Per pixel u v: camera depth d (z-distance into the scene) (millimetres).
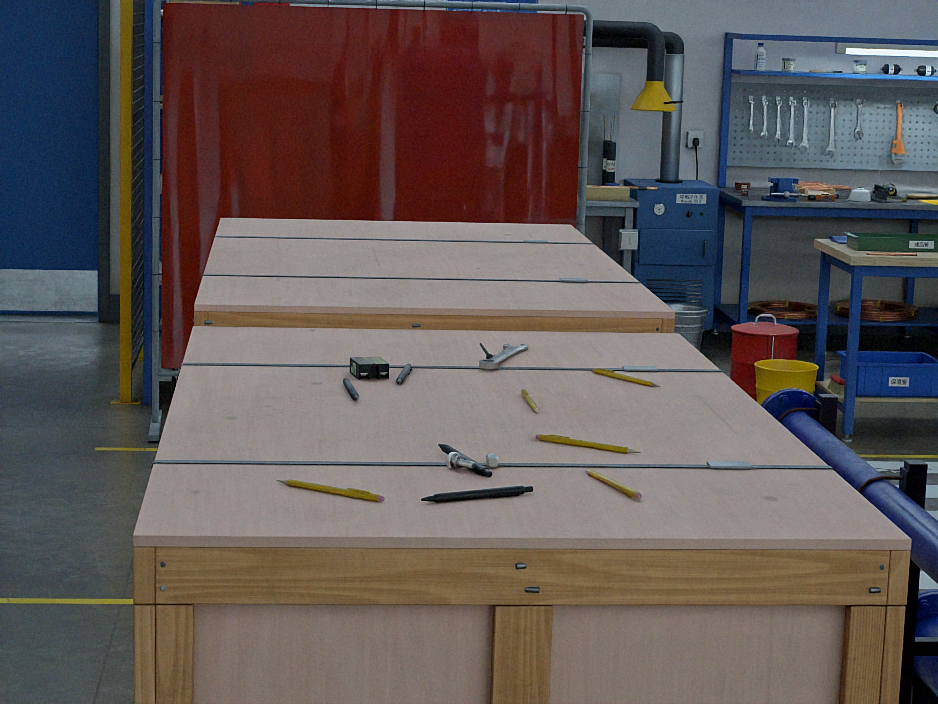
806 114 11112
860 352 8996
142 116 9719
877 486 3907
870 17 11151
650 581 2077
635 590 2077
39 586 6187
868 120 11197
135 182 9375
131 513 7080
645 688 2121
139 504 7207
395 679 2094
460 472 2329
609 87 11077
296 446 2436
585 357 3102
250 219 4556
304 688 2087
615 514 2160
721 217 11186
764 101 11105
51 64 10986
